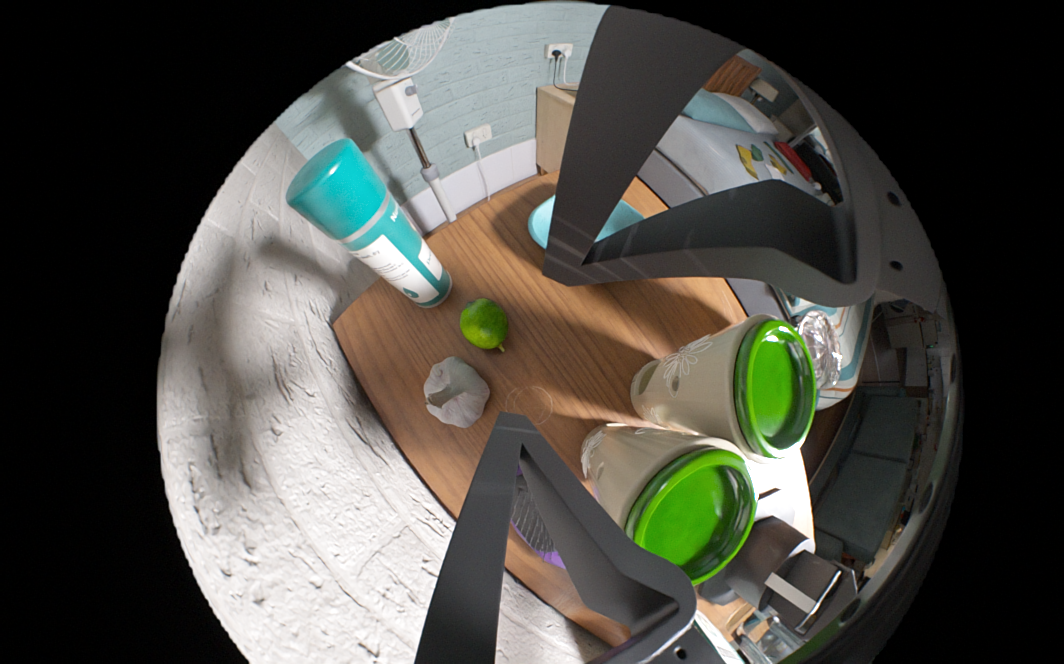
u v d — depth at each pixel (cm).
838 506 85.0
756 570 18.9
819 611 121.0
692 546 9.1
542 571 22.2
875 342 143.6
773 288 77.8
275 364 10.5
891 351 159.4
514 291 20.8
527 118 58.5
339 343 20.7
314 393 14.0
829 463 112.0
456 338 20.5
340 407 16.6
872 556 41.4
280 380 10.7
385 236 9.7
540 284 21.0
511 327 20.9
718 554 9.0
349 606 7.1
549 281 21.1
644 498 8.1
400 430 20.3
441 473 20.8
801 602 12.4
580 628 24.8
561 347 21.5
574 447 22.0
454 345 20.5
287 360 12.0
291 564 5.6
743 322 8.9
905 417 58.1
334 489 11.6
